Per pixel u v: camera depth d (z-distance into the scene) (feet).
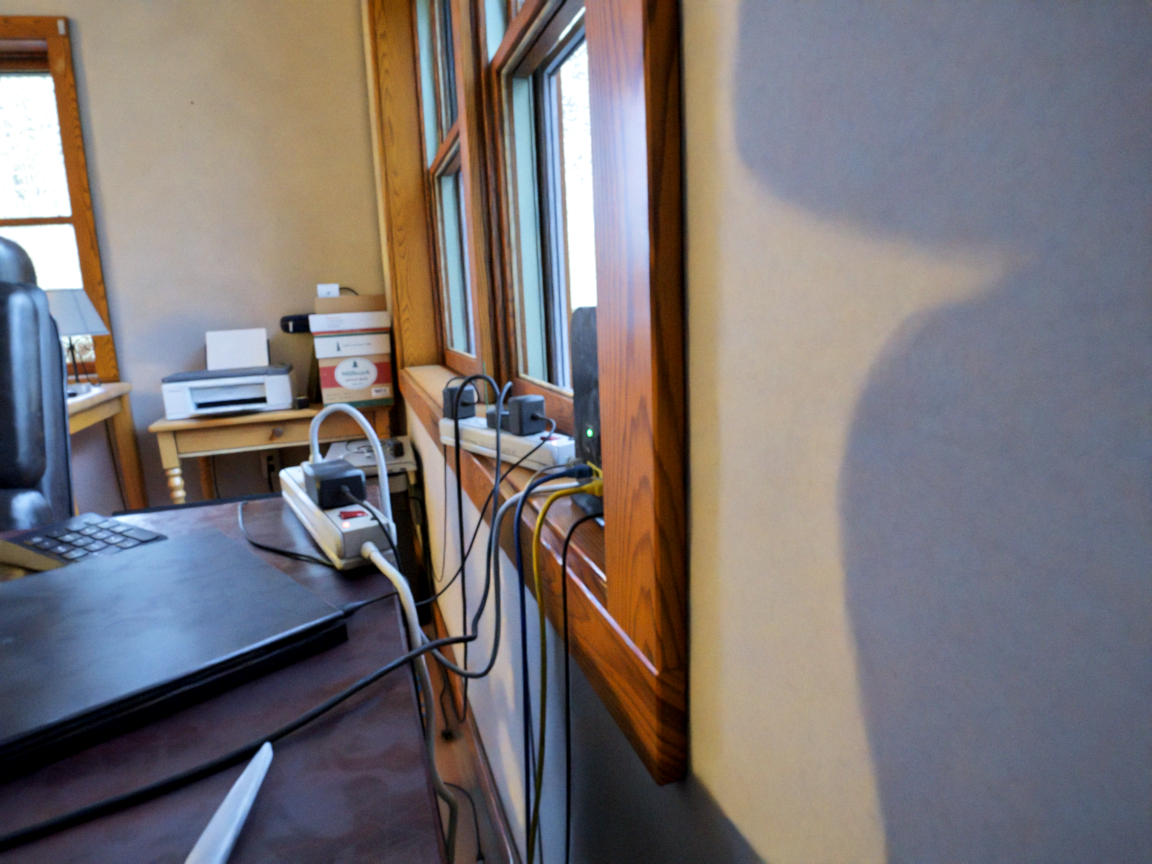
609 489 1.275
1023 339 0.506
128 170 7.706
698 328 0.999
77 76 7.330
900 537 0.655
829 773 0.803
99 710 1.046
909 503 0.639
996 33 0.491
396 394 9.136
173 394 6.983
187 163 7.913
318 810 0.902
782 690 0.886
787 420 0.814
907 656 0.661
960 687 0.599
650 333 1.024
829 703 0.791
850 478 0.717
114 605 1.423
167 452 6.868
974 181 0.530
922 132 0.572
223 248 8.235
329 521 1.785
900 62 0.584
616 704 1.373
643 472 1.109
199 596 1.461
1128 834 0.456
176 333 8.230
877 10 0.600
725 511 0.982
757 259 0.835
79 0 7.182
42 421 3.026
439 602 6.146
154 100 7.657
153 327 8.125
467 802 4.118
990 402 0.541
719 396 0.963
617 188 1.079
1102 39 0.419
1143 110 0.402
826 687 0.793
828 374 0.733
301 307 8.690
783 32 0.731
